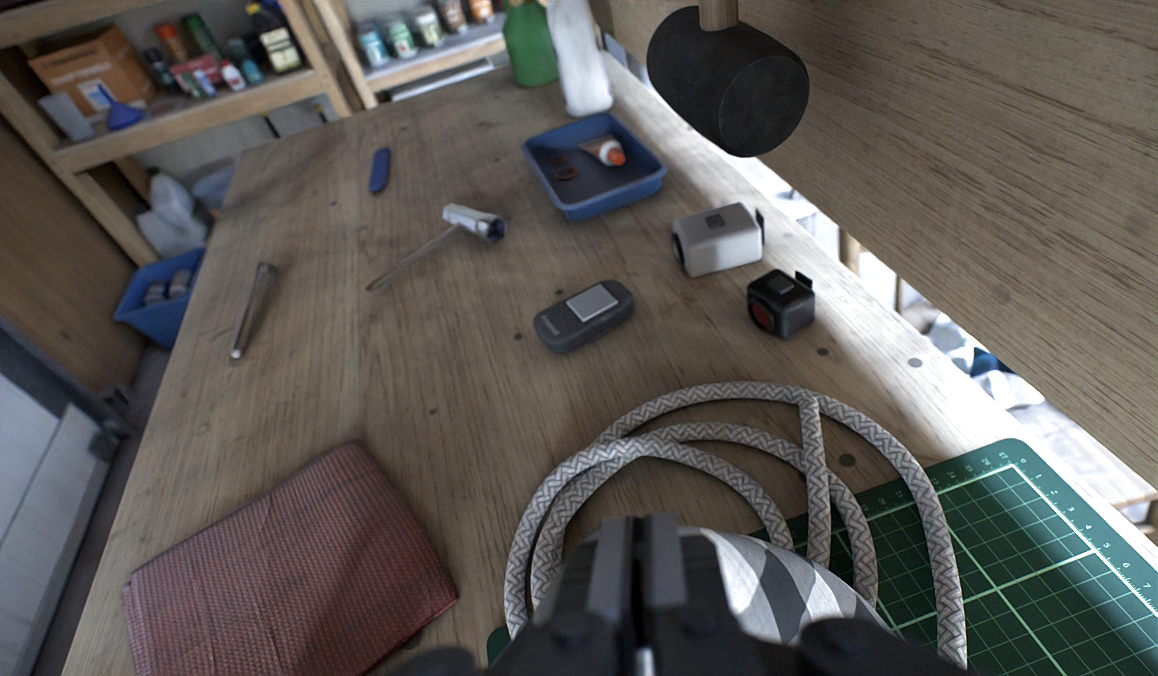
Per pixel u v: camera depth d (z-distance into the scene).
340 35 2.071
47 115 2.167
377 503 0.376
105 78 2.079
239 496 0.412
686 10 0.356
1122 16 0.204
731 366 0.407
